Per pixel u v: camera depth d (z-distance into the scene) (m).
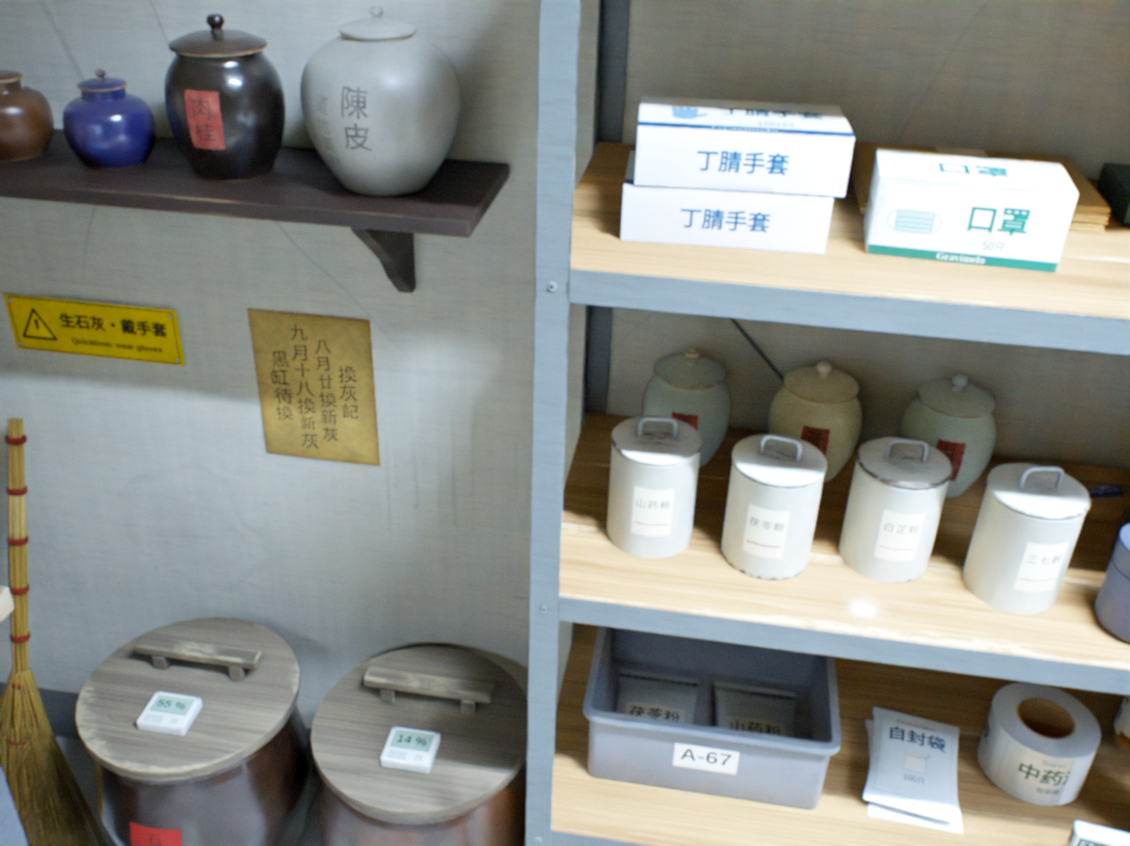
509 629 1.934
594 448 1.575
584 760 1.612
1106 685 1.224
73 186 1.362
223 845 1.784
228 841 1.785
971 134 1.378
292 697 1.819
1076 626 1.265
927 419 1.437
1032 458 1.594
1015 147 1.378
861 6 1.324
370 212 1.311
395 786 1.664
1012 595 1.271
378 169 1.315
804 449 1.312
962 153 1.345
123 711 1.781
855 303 1.043
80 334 1.756
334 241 1.603
